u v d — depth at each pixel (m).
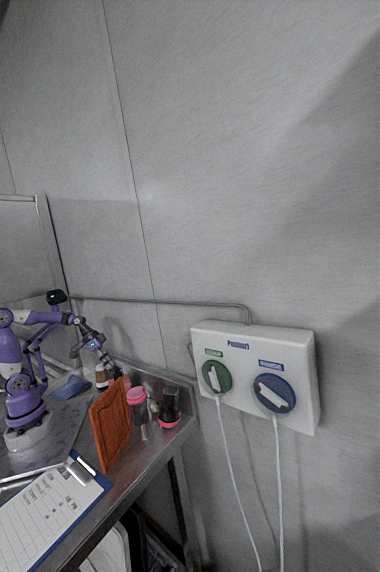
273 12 0.440
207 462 0.824
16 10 1.055
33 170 1.281
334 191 0.435
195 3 0.531
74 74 0.873
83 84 0.851
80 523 0.524
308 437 0.564
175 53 0.588
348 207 0.426
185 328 0.762
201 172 0.608
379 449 0.471
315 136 0.437
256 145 0.507
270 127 0.483
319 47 0.408
